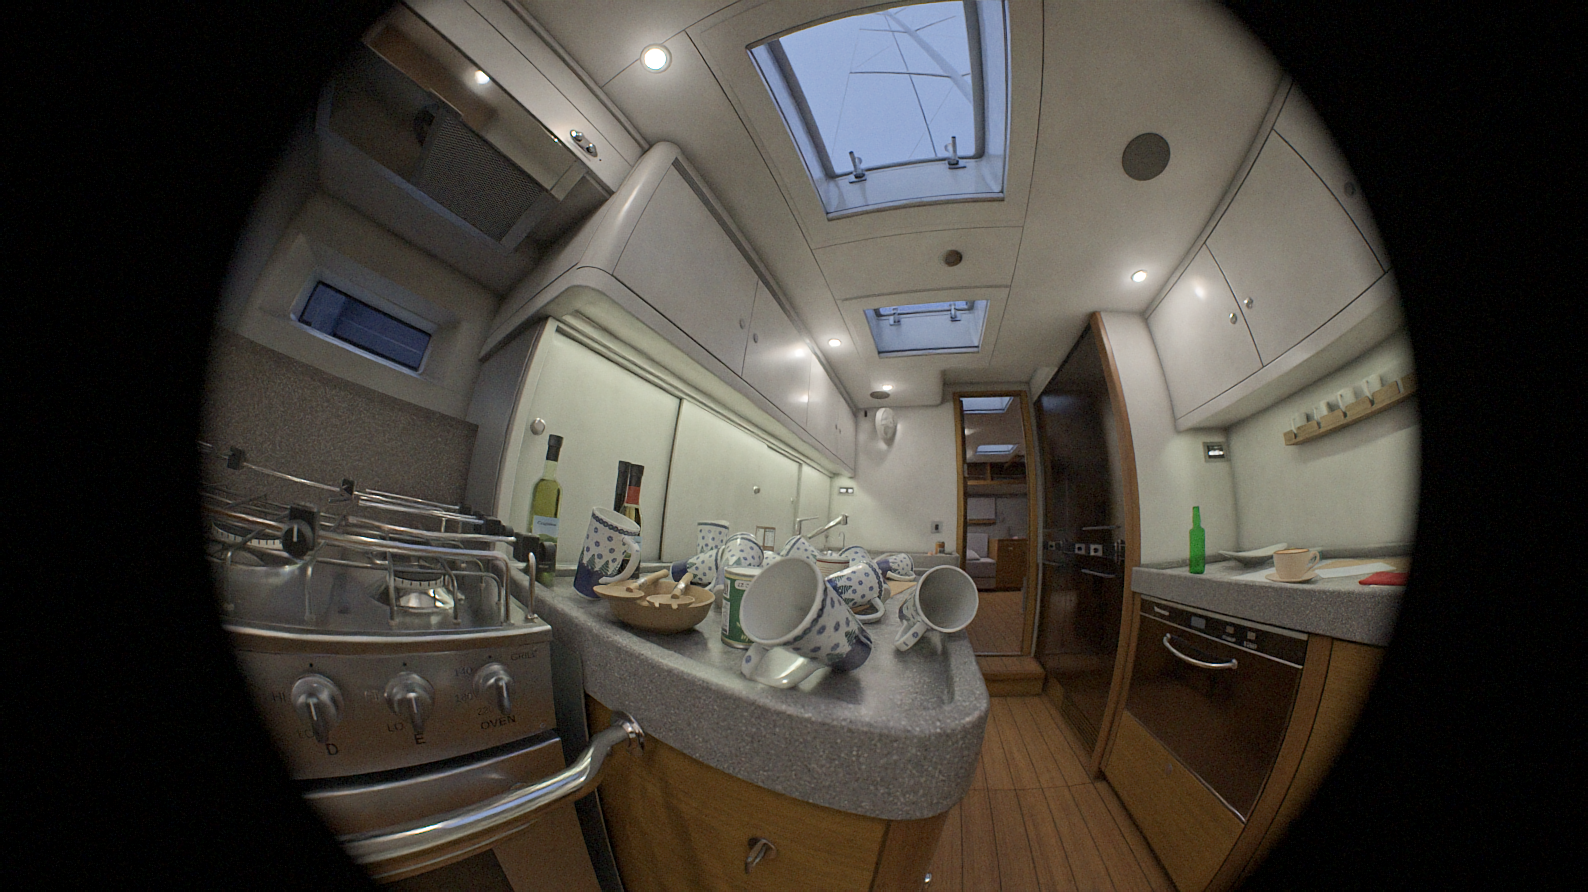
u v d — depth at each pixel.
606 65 0.350
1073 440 1.452
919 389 2.163
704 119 0.559
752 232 0.980
